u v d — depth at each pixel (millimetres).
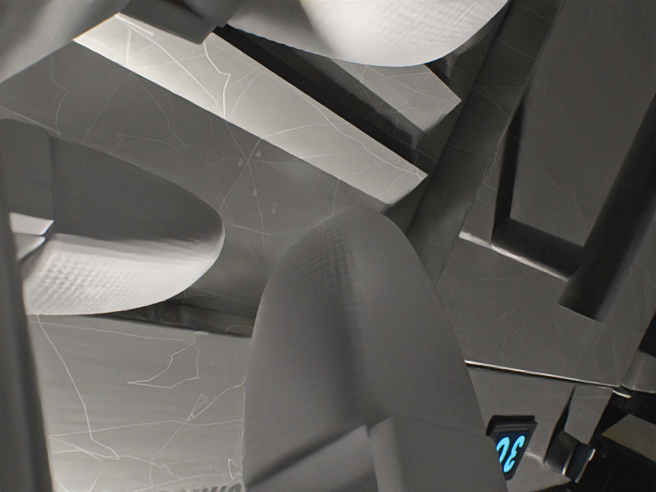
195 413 247
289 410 77
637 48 434
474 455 72
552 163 398
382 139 305
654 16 436
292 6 70
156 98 211
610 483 8386
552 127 380
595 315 342
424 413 73
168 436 241
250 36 229
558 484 745
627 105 458
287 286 87
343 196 300
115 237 101
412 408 72
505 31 348
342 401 72
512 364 474
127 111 205
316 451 74
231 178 246
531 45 340
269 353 84
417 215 353
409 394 73
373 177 306
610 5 379
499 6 85
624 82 438
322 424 72
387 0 73
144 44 197
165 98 213
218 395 253
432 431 70
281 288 88
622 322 675
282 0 69
